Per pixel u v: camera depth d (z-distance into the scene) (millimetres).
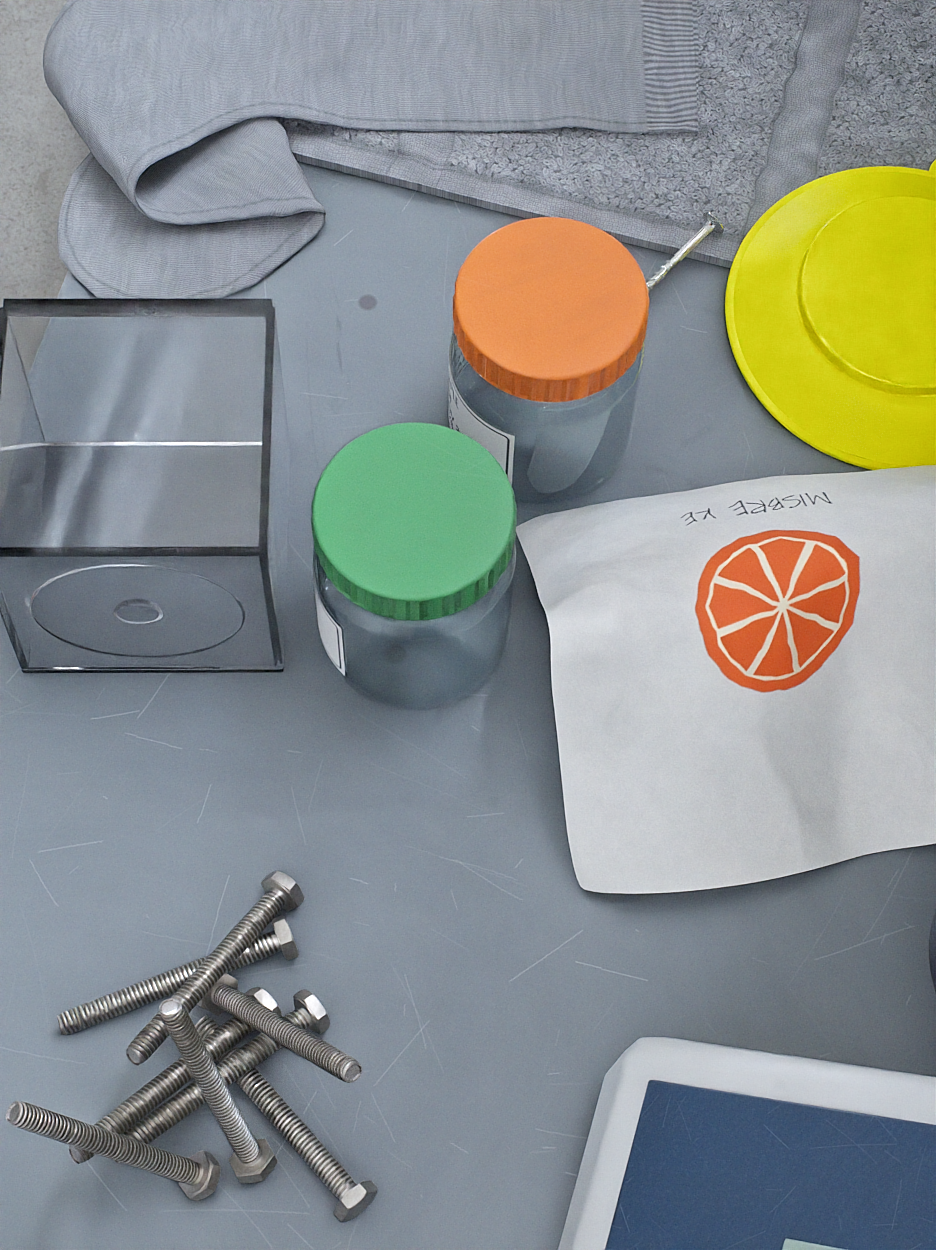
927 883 655
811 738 653
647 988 641
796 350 716
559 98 762
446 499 623
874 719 657
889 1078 570
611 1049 633
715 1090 582
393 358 729
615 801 644
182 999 617
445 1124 624
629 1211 574
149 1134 604
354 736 673
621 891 645
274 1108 618
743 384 726
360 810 663
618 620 631
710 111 766
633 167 756
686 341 733
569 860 657
